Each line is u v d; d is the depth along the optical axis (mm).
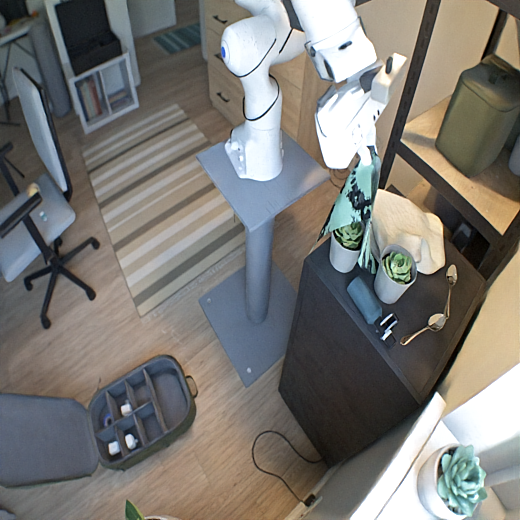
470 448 325
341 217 553
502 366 313
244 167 938
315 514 742
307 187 920
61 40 2162
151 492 1110
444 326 622
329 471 1128
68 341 1438
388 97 373
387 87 358
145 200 1993
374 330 617
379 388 634
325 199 2060
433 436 405
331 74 381
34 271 1656
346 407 813
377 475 521
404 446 403
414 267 613
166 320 1546
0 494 993
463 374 464
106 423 1195
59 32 2113
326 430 1021
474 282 688
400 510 352
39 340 1423
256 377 1398
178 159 2230
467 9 1112
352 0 428
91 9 2150
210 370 1419
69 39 2138
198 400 1339
